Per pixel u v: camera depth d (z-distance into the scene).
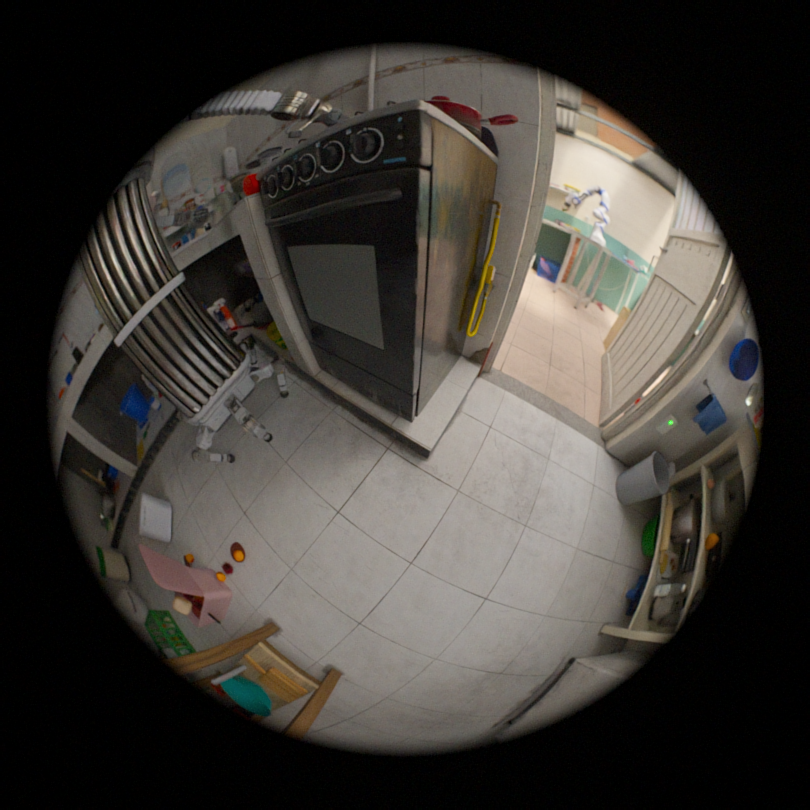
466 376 0.919
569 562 0.485
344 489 0.728
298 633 0.347
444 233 0.294
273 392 1.000
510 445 0.823
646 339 0.566
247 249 0.434
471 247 0.427
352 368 0.704
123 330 0.163
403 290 0.345
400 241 0.268
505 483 0.728
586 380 1.047
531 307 1.544
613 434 0.728
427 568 0.557
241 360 0.702
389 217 0.240
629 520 0.504
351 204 0.209
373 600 0.481
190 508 0.573
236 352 0.665
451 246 0.342
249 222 0.326
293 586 0.479
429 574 0.543
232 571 0.439
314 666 0.244
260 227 0.361
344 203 0.208
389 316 0.416
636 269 1.057
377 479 0.755
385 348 0.508
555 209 1.470
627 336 0.809
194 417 0.547
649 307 0.544
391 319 0.419
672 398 0.338
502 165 0.284
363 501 0.704
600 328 1.493
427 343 0.493
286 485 0.722
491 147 0.224
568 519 0.601
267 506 0.661
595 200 0.944
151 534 0.297
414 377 0.536
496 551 0.575
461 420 0.900
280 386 0.892
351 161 0.167
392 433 0.817
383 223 0.253
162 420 0.757
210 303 1.184
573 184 0.978
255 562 0.508
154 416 0.771
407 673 0.264
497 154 0.238
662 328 0.411
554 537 0.568
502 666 0.234
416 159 0.142
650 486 0.396
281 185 0.221
